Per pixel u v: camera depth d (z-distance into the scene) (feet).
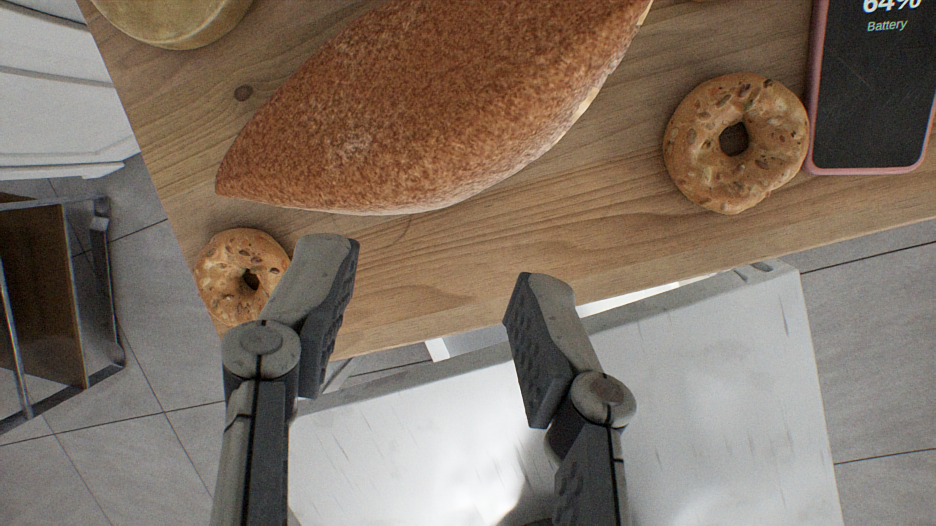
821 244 0.958
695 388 1.337
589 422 0.246
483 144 0.725
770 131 0.842
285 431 0.199
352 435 1.569
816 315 3.530
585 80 0.694
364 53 0.771
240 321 1.125
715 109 0.844
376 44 0.763
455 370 1.474
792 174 0.853
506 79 0.681
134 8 0.938
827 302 3.487
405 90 0.741
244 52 1.021
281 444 0.180
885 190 0.904
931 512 3.879
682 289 1.399
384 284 1.138
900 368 3.545
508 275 1.085
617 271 1.045
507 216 1.046
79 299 4.614
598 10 0.637
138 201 4.149
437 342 3.542
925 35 0.788
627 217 1.007
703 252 1.003
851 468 3.869
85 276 4.511
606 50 0.659
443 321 1.143
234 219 1.149
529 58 0.667
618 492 0.201
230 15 0.944
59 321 4.062
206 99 1.067
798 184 0.930
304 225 1.124
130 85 1.085
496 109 0.695
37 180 4.259
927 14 0.779
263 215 1.133
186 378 4.678
